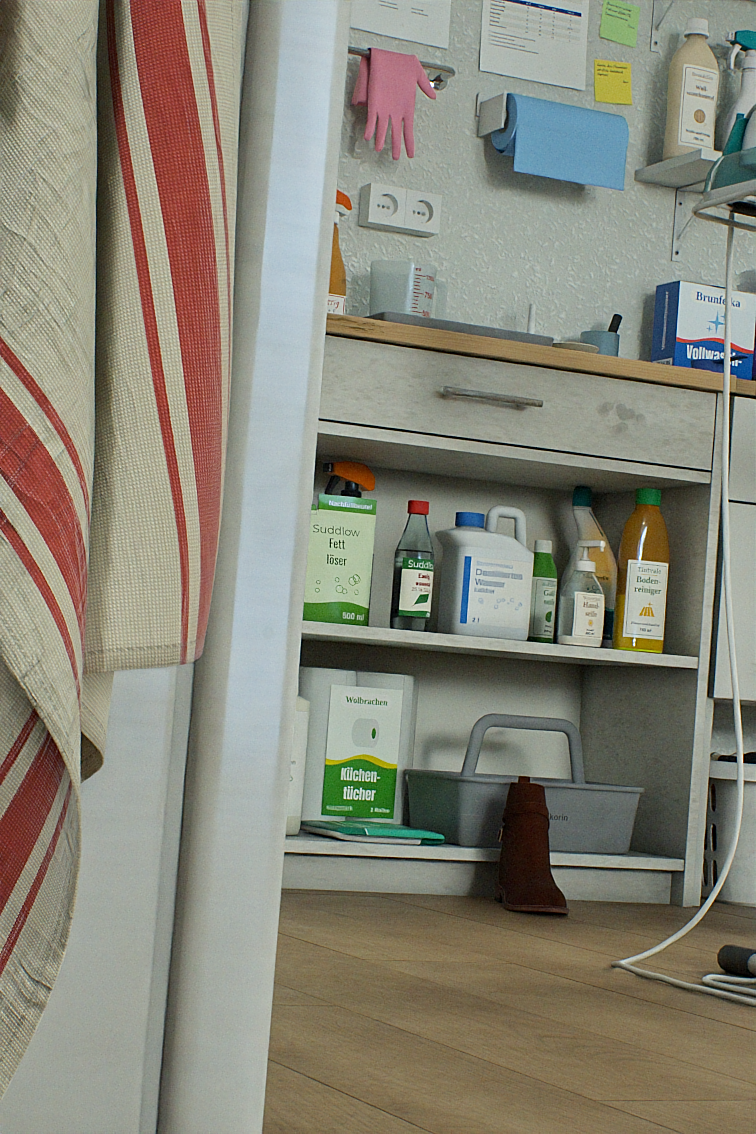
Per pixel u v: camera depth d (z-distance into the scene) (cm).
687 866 371.2
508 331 361.3
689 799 371.8
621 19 413.6
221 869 102.3
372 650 389.4
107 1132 99.8
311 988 228.8
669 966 276.4
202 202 92.2
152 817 101.0
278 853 103.6
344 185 390.1
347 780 373.1
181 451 90.4
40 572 84.6
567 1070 188.1
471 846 360.0
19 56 88.9
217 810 102.3
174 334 90.7
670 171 405.1
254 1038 102.7
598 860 364.8
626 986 251.9
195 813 102.3
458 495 396.9
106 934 100.0
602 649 366.0
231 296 93.9
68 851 86.9
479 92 401.3
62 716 84.1
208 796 102.2
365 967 250.8
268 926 103.2
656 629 376.4
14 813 89.3
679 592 380.4
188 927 101.9
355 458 378.7
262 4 104.5
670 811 376.5
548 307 406.1
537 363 360.6
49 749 88.8
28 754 89.4
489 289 401.2
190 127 92.3
